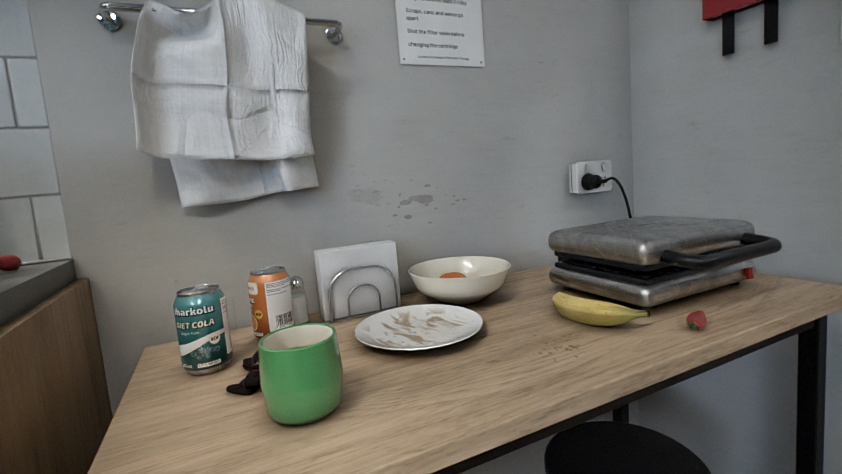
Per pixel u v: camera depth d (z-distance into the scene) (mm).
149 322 739
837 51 795
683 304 719
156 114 647
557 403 455
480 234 1012
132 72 618
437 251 966
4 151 645
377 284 805
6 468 390
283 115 732
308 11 815
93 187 693
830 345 857
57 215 676
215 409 496
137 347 734
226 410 491
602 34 1130
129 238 719
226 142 689
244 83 698
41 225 669
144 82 642
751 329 600
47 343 510
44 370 493
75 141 680
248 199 792
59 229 679
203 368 586
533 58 1042
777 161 900
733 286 793
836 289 732
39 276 554
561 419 458
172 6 722
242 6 702
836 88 803
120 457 418
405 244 932
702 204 1049
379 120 888
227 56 679
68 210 682
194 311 576
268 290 681
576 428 886
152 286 737
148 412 501
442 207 964
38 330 491
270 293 682
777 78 883
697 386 1117
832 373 859
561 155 1099
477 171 996
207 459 403
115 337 720
